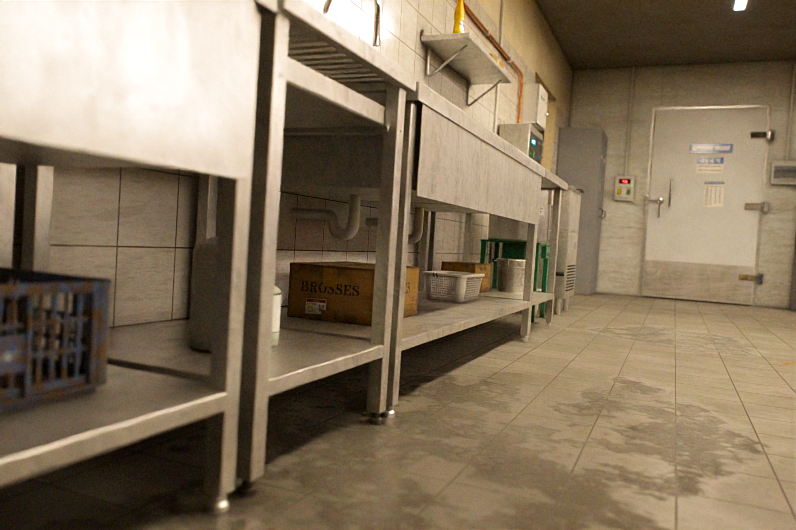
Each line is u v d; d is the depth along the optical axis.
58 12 0.684
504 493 1.195
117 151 0.768
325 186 1.767
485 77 3.854
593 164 6.861
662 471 1.374
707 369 2.691
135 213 1.621
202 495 1.101
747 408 2.018
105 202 1.534
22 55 0.650
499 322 3.894
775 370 2.775
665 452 1.509
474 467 1.325
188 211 1.796
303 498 1.115
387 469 1.282
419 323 2.032
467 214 4.020
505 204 2.505
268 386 1.124
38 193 1.304
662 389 2.226
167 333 1.542
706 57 6.789
